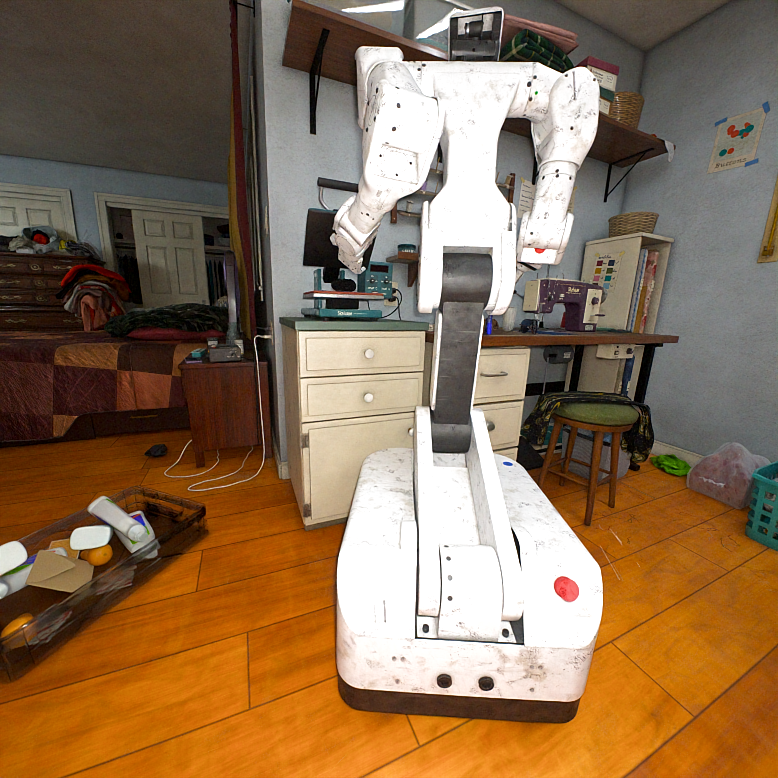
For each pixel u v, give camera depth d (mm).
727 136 1644
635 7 1653
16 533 1196
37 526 1240
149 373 2083
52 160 3652
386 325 1143
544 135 811
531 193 1855
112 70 2219
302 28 1097
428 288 765
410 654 619
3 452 1841
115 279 3406
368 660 627
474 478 869
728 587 1039
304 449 1135
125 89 2426
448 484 908
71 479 1586
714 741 647
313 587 1017
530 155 1798
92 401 1989
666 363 1987
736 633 882
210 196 4324
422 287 766
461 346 839
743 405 1674
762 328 1589
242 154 1650
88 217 3896
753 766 605
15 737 621
